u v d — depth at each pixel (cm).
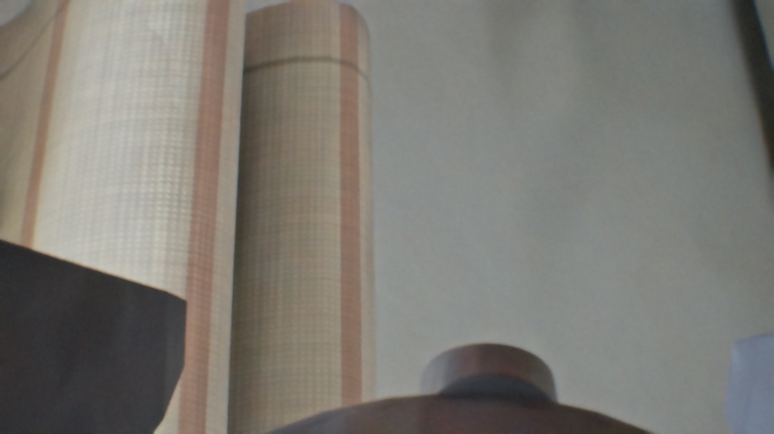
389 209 73.5
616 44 108.5
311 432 9.9
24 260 14.4
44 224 34.1
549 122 93.0
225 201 34.1
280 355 35.5
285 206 38.1
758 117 129.5
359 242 38.0
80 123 35.3
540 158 89.7
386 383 67.0
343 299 36.6
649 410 87.0
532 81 93.6
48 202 34.4
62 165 34.8
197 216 33.3
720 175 114.5
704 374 95.8
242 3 38.3
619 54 108.1
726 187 114.5
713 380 96.6
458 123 83.2
